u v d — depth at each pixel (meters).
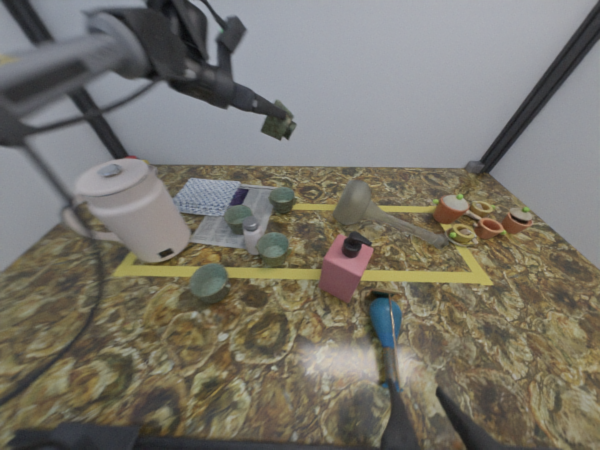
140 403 0.341
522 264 0.521
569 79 0.574
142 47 0.228
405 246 0.564
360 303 0.455
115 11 0.206
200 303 0.458
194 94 0.325
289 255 0.514
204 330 0.419
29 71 0.155
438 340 0.403
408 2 0.508
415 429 0.318
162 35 0.243
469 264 0.522
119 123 0.756
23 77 0.153
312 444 0.297
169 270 0.517
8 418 0.330
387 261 0.531
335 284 0.428
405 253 0.547
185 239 0.546
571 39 0.542
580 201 0.546
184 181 0.789
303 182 0.778
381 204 0.686
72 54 0.176
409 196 0.715
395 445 0.196
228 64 0.331
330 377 0.364
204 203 0.672
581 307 0.445
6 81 0.146
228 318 0.435
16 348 0.399
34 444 0.237
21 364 0.381
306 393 0.349
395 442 0.199
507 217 0.582
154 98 0.690
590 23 0.513
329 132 0.752
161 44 0.244
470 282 0.488
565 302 0.453
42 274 0.512
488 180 0.778
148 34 0.227
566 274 0.500
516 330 0.414
